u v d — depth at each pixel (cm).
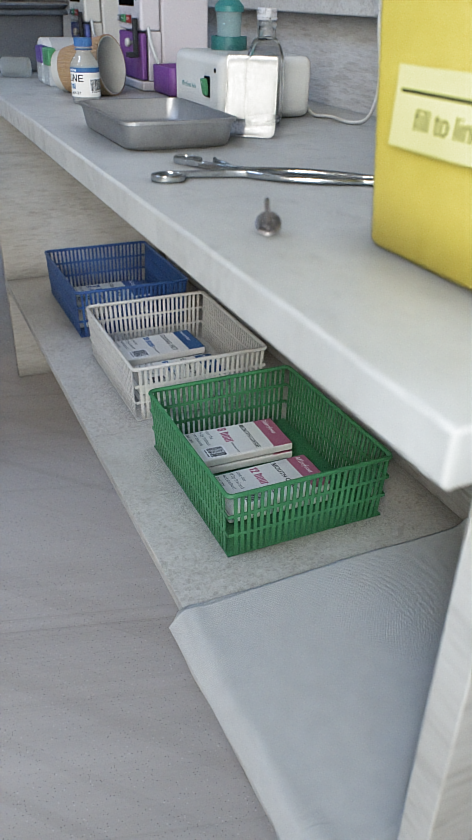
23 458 193.9
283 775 80.8
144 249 231.8
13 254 215.7
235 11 119.5
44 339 181.9
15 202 209.2
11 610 146.3
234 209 67.3
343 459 131.1
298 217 65.4
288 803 78.2
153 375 157.3
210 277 57.2
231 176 78.8
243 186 75.6
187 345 171.2
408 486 130.7
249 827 109.3
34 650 137.6
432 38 46.8
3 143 200.8
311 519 116.6
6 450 197.0
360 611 103.2
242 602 104.0
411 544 115.9
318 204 69.7
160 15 141.3
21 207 210.5
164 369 159.9
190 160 83.0
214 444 134.5
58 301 203.3
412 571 110.6
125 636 141.1
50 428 207.5
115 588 152.4
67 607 147.4
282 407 154.7
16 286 213.9
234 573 109.9
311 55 137.9
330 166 85.6
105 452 138.0
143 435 143.6
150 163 84.6
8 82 154.5
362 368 39.8
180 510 123.0
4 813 110.3
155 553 113.4
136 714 125.9
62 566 157.9
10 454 195.4
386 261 55.1
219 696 91.0
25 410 216.0
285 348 47.7
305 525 119.9
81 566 158.0
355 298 48.1
